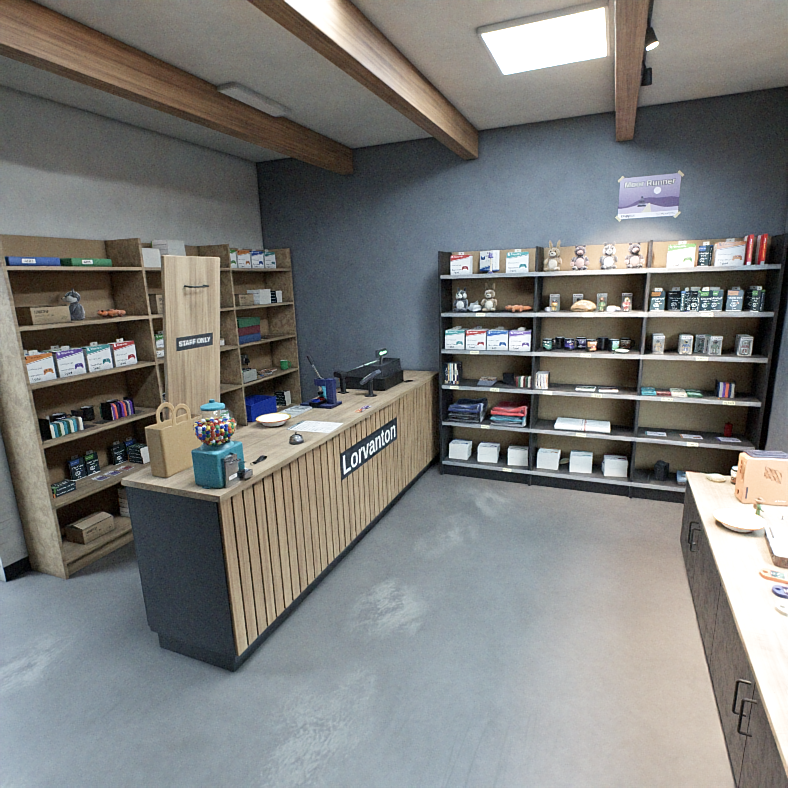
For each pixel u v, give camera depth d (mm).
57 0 2155
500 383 4551
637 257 3852
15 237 3144
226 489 2246
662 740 2001
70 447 3552
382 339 5065
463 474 4702
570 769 1896
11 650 2615
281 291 5279
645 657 2433
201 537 2288
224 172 4772
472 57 2846
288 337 5290
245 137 3483
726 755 1931
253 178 5152
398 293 4889
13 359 2932
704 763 1903
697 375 4046
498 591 2976
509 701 2206
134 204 3912
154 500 2356
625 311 3934
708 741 1990
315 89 3248
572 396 4460
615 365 4266
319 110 3651
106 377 3773
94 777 1923
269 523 2539
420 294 4805
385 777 1887
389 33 2537
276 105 3460
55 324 3072
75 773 1941
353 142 4532
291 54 2737
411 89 2908
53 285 3375
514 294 4457
